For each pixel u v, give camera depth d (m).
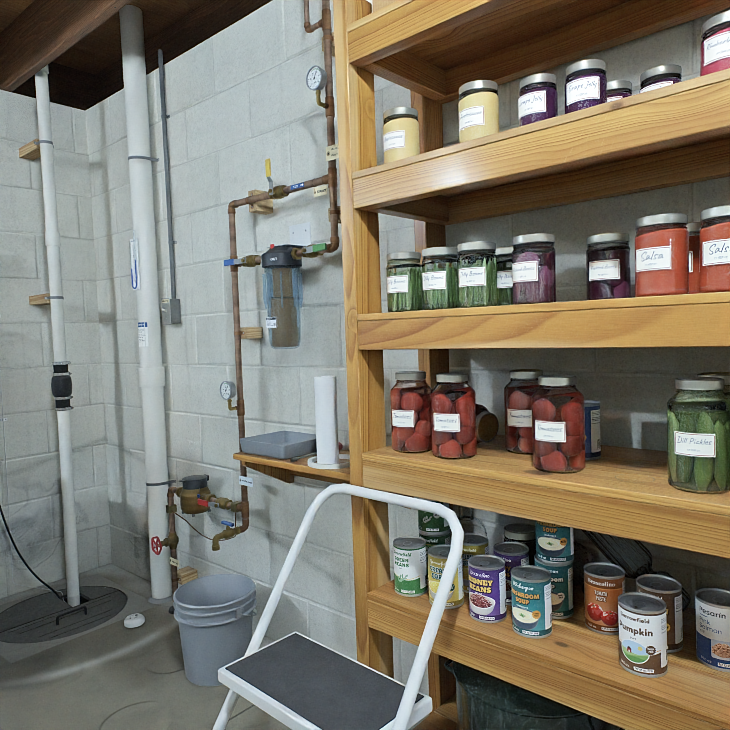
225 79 2.237
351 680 1.160
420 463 1.274
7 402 2.728
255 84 2.128
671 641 1.110
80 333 2.959
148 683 2.008
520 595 1.180
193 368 2.492
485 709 1.223
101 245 2.948
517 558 1.306
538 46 1.384
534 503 1.109
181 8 2.529
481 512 1.627
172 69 2.456
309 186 1.852
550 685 1.111
